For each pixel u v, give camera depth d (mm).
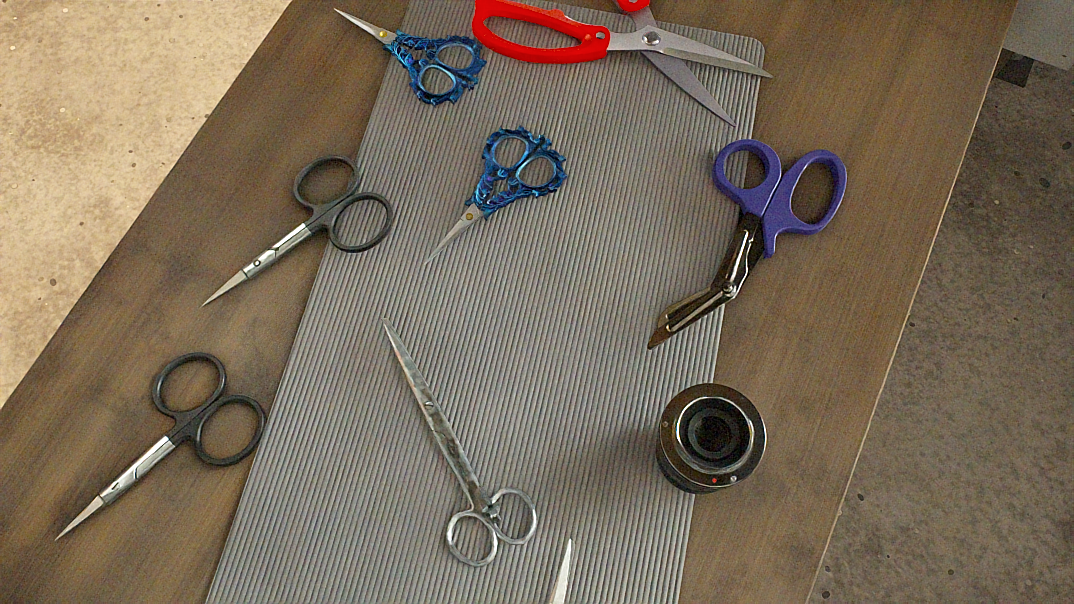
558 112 625
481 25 640
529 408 548
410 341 564
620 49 634
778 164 598
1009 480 692
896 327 568
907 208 598
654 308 571
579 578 511
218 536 525
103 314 577
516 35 649
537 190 598
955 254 762
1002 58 752
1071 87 822
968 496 688
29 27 859
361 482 532
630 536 519
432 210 598
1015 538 676
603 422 544
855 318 570
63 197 791
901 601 661
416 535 521
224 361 564
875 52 644
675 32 649
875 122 623
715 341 562
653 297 574
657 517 523
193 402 555
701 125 620
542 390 552
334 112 630
